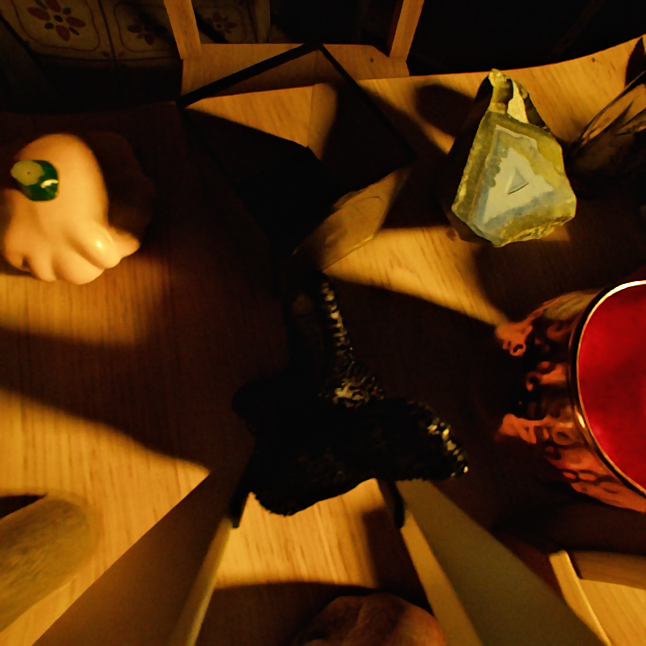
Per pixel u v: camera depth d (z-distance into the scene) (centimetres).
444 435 6.9
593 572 15.5
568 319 13.9
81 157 17.5
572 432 12.7
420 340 22.0
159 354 20.2
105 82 110.3
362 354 21.4
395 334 22.0
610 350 19.6
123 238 18.7
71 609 5.7
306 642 16.0
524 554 17.0
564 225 25.3
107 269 21.0
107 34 114.4
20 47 62.2
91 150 17.9
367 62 64.9
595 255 25.0
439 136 25.9
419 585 18.7
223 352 20.6
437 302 22.8
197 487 9.8
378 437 8.6
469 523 8.2
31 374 19.1
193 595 6.0
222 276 21.6
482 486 20.3
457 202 19.6
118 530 17.8
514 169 20.5
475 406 18.2
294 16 125.2
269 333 21.1
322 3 128.2
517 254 24.2
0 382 18.9
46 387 19.1
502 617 5.6
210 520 8.2
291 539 18.7
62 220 17.1
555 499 20.6
